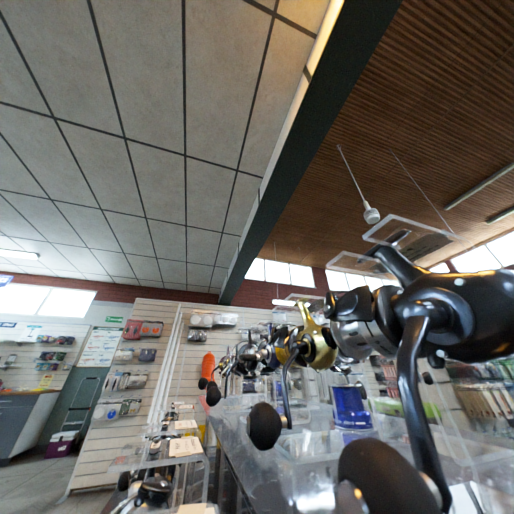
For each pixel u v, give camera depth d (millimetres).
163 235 3252
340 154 3682
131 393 2553
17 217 2861
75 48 1401
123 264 4070
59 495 2011
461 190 4424
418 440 92
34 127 1839
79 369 3823
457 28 2356
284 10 1264
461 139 3480
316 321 3889
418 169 3970
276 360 391
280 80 1562
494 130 3347
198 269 4287
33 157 2088
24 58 1441
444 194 4520
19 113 1741
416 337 113
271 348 411
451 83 2805
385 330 152
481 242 6152
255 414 198
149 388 2645
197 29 1330
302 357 288
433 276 142
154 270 4309
